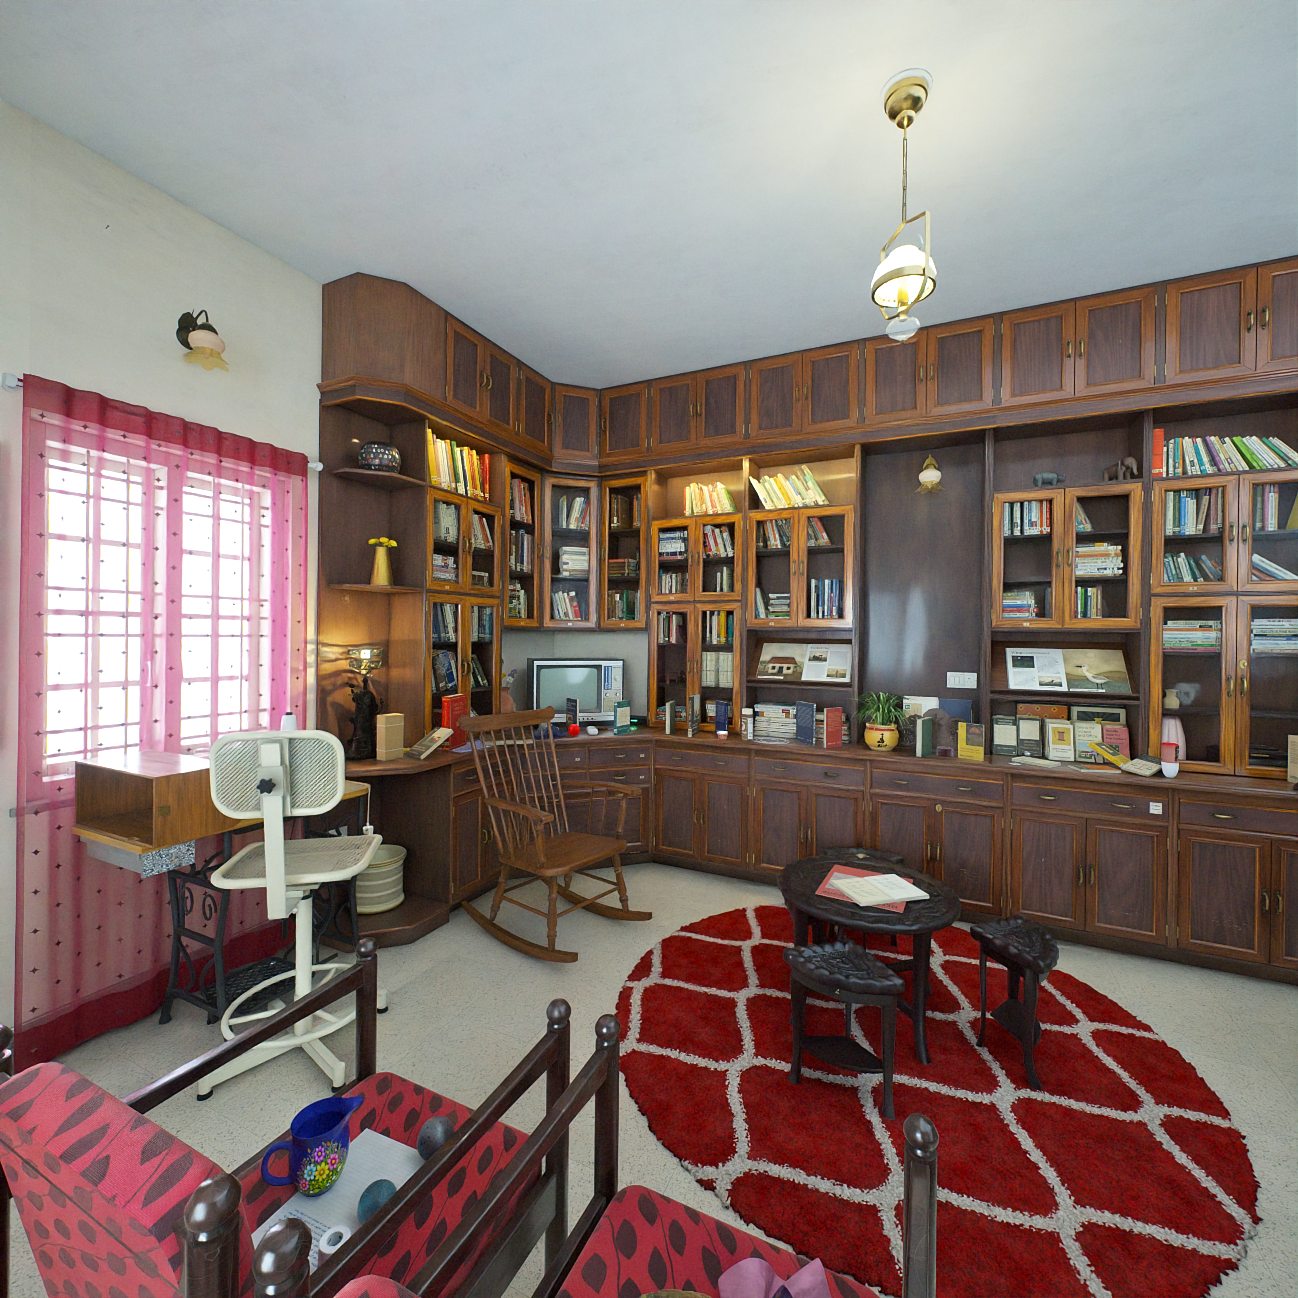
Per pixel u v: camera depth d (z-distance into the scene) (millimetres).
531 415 3802
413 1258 987
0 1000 1935
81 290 2096
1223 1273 1385
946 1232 1465
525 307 3098
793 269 2752
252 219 2461
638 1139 1736
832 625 3551
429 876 3091
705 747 3643
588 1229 1082
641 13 1628
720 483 3922
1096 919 2804
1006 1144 1720
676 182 2233
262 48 1739
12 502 1947
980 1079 1976
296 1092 1898
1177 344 2772
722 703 3716
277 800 1784
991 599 3197
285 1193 1089
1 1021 1938
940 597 3533
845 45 1710
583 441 4074
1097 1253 1420
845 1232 1463
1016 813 2941
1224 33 1663
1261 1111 1867
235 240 2551
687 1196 1561
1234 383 2682
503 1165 1166
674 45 1715
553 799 3243
